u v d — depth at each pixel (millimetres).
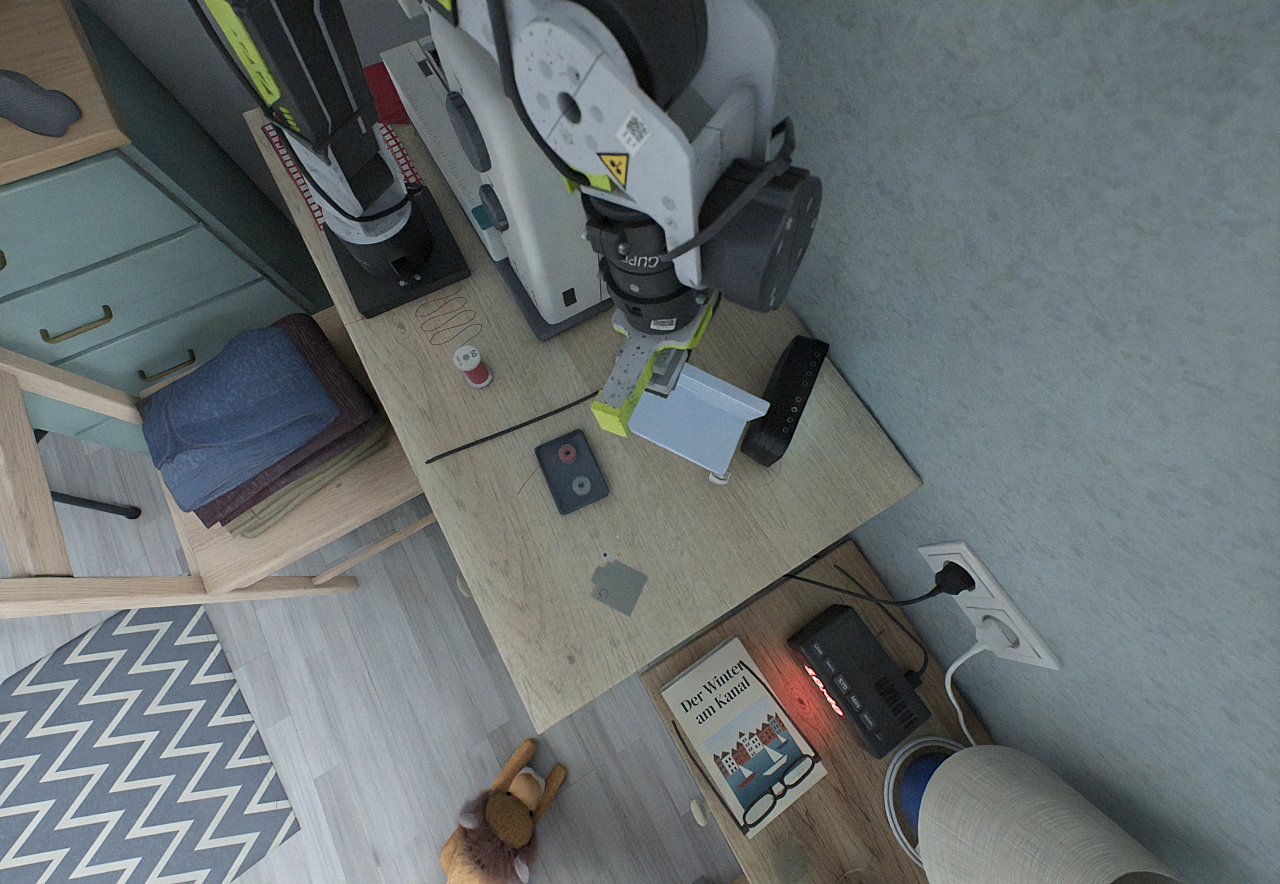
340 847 1043
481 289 578
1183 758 417
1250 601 314
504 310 571
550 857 1043
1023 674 543
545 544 495
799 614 699
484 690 1132
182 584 722
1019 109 290
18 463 611
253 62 317
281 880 1026
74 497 1179
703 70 206
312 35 315
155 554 1205
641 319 293
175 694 1117
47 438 1283
